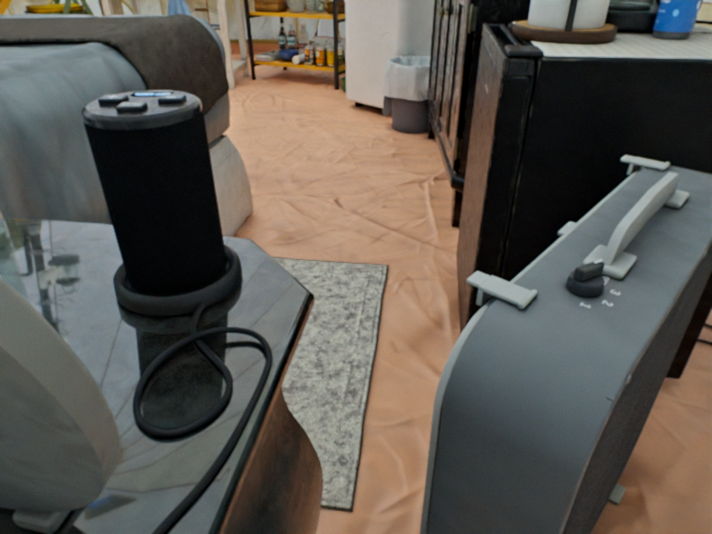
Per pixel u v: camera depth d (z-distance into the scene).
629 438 0.672
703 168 0.837
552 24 0.899
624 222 0.439
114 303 0.408
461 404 0.387
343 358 1.153
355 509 0.844
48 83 0.847
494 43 0.935
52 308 0.403
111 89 0.977
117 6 3.406
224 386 0.330
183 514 0.255
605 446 0.422
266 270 0.449
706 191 0.580
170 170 0.348
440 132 1.899
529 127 0.846
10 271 0.451
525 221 0.933
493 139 0.867
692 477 0.893
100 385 0.331
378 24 2.606
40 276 0.443
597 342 0.360
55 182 0.854
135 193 0.350
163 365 0.347
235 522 0.373
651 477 0.893
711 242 0.497
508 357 0.370
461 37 1.515
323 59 3.380
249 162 2.238
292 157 2.288
